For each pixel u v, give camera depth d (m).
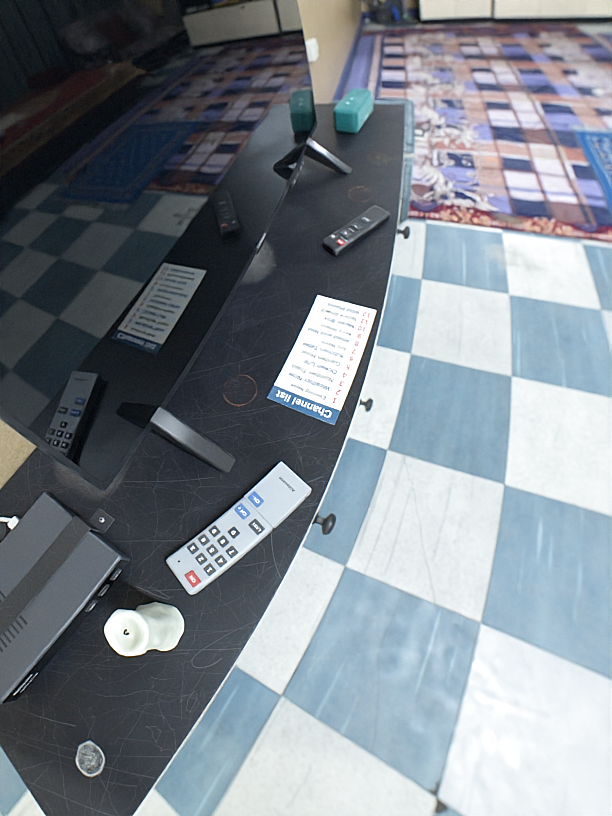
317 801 0.218
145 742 0.186
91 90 0.307
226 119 0.489
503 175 1.091
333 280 0.588
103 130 0.323
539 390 0.559
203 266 0.485
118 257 0.357
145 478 0.451
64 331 0.317
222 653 0.242
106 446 0.384
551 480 0.418
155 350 0.427
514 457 0.498
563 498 0.381
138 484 0.447
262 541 0.329
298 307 0.579
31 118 0.268
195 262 0.468
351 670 0.362
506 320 0.733
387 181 0.711
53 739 0.201
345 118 0.884
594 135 0.946
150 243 0.392
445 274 0.950
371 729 0.273
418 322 0.887
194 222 0.454
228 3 0.470
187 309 0.469
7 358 0.276
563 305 0.652
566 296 0.662
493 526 0.429
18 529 0.402
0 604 0.318
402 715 0.270
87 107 0.306
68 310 0.318
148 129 0.368
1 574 0.353
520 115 1.275
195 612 0.288
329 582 0.513
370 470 0.663
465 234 1.013
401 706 0.282
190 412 0.511
